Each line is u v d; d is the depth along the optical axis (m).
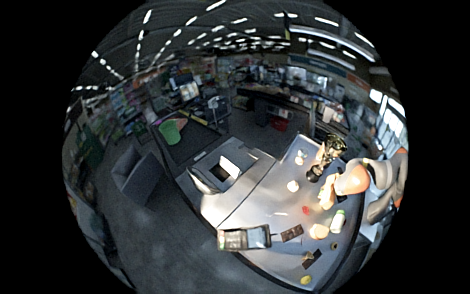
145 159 1.042
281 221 0.454
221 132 1.001
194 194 0.587
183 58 3.198
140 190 0.946
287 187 0.596
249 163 0.740
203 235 1.020
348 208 0.377
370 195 0.328
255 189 0.609
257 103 2.241
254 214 0.501
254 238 0.244
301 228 0.398
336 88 5.165
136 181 0.896
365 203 0.315
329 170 0.634
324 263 0.184
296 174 0.654
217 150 0.848
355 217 0.306
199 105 1.397
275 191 0.587
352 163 0.275
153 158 1.174
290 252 0.317
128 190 0.765
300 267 0.230
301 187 0.581
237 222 0.475
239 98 3.205
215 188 0.586
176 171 0.712
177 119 1.239
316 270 0.171
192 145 0.908
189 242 0.931
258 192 0.593
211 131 1.043
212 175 0.684
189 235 1.002
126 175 1.061
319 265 0.190
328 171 0.630
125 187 0.730
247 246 0.232
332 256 0.193
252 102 3.221
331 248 0.236
